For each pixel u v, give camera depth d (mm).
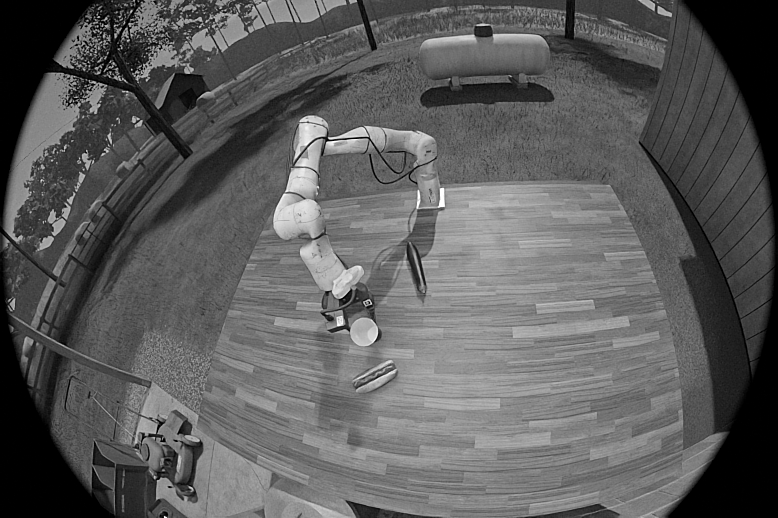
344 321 459
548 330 661
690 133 1096
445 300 819
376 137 718
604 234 774
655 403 388
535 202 953
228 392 784
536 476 423
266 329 922
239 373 827
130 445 1163
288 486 685
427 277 888
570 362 582
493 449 511
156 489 991
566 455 428
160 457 956
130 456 999
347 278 518
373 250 1020
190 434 1376
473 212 1005
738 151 549
